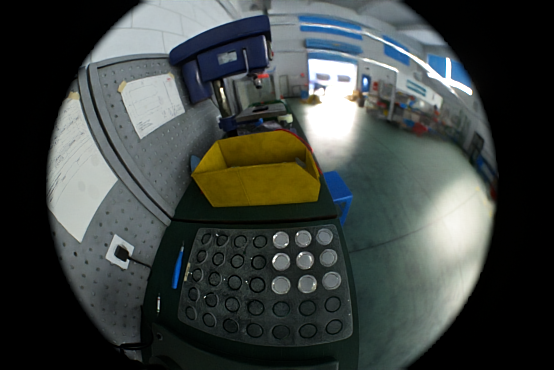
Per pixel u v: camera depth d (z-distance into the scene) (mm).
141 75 183
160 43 190
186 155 515
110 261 117
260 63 363
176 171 450
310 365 71
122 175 201
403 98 2316
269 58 367
